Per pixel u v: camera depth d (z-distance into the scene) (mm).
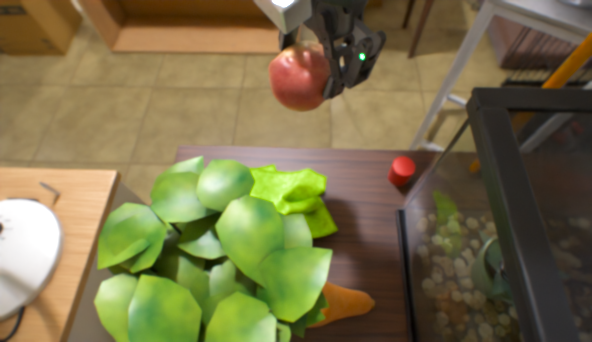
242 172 316
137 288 275
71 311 468
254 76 1711
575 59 366
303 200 571
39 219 509
